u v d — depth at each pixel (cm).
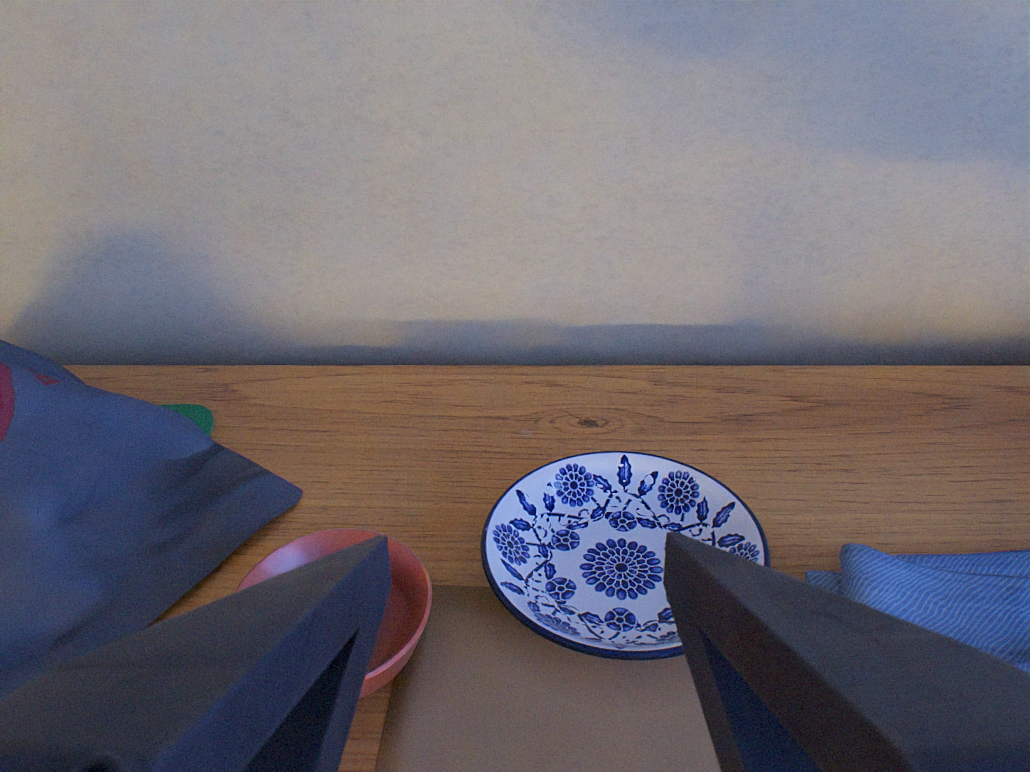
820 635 9.5
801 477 44.4
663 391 50.3
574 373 52.0
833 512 42.5
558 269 51.4
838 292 51.5
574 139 46.6
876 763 7.4
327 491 44.7
